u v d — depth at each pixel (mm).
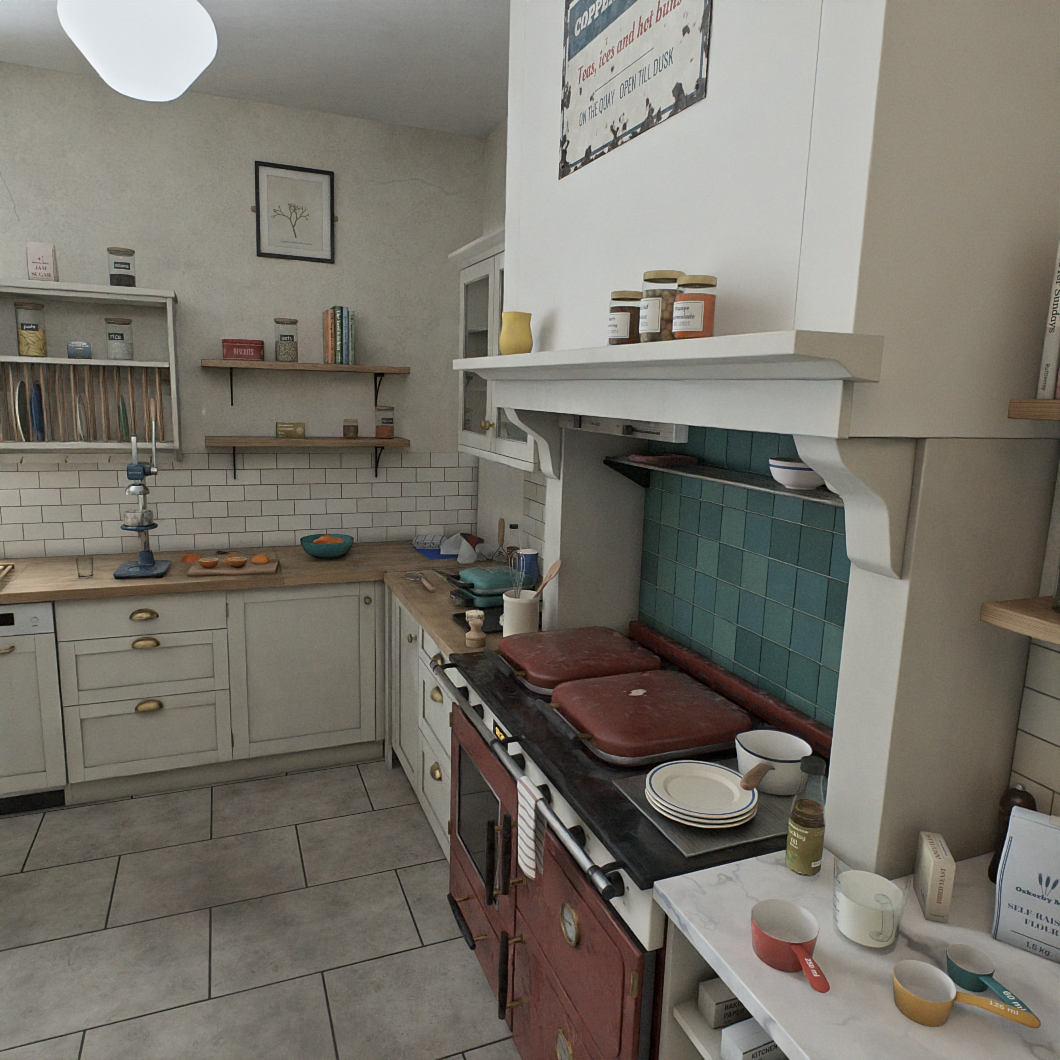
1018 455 1203
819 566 1739
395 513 3900
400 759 3237
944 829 1293
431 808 2775
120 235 3256
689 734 1659
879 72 984
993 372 1151
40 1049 1951
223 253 3413
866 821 1259
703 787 1482
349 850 2826
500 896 1935
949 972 1053
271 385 3583
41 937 2341
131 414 3202
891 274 1047
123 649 2985
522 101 2090
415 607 2752
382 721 3437
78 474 3345
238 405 3545
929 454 1131
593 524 2395
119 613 2957
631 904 1325
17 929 2372
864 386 1063
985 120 1061
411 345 3793
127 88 1424
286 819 3013
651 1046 1344
